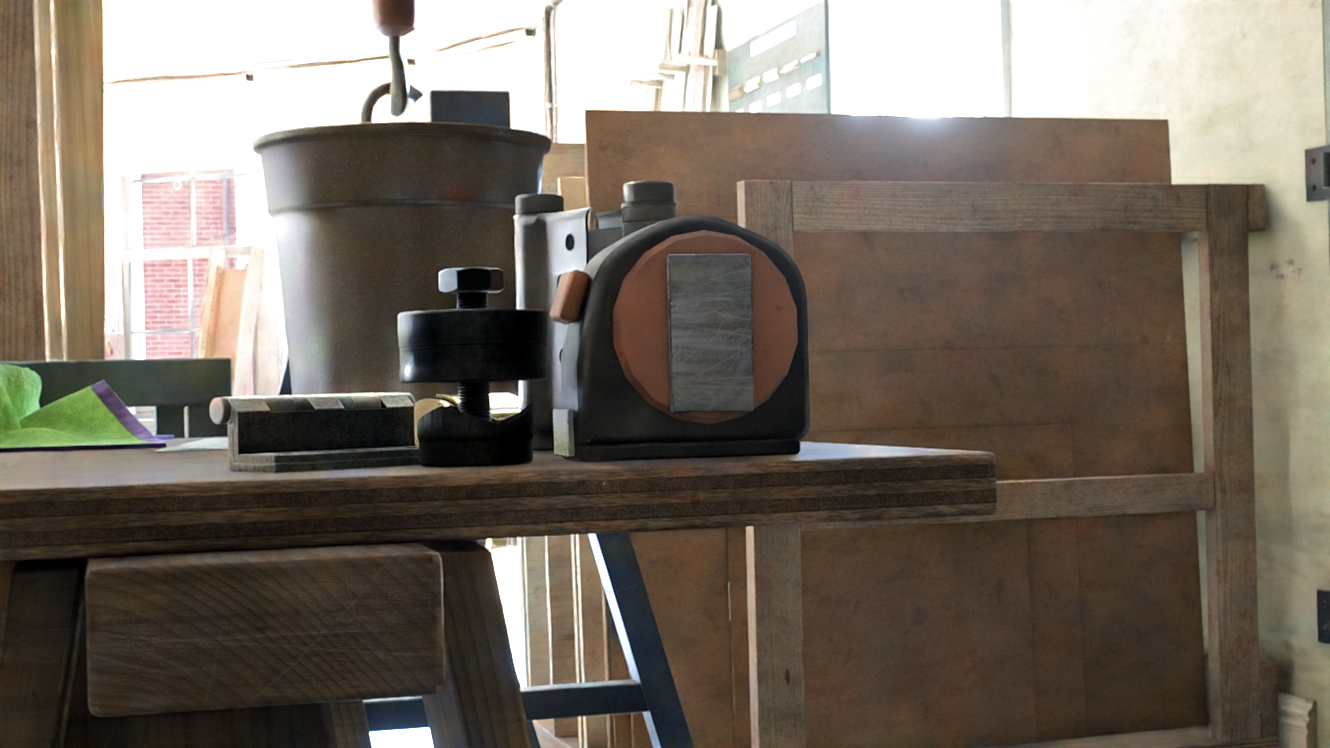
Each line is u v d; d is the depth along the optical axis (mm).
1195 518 3896
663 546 3572
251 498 522
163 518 515
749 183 3437
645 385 589
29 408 1025
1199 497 3688
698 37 6973
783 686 3444
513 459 574
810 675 3629
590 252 680
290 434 586
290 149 1008
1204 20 3978
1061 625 3789
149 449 875
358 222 997
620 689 1911
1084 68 4456
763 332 599
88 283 1361
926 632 3701
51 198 1553
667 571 3571
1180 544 3882
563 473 547
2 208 2656
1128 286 3891
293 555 503
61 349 1556
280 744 1114
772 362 599
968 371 3776
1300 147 3677
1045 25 4630
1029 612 3764
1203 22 3982
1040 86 4661
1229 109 3900
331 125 989
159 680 489
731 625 3592
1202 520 4030
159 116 10760
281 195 1019
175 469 615
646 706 1918
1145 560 3858
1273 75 3754
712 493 560
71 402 999
